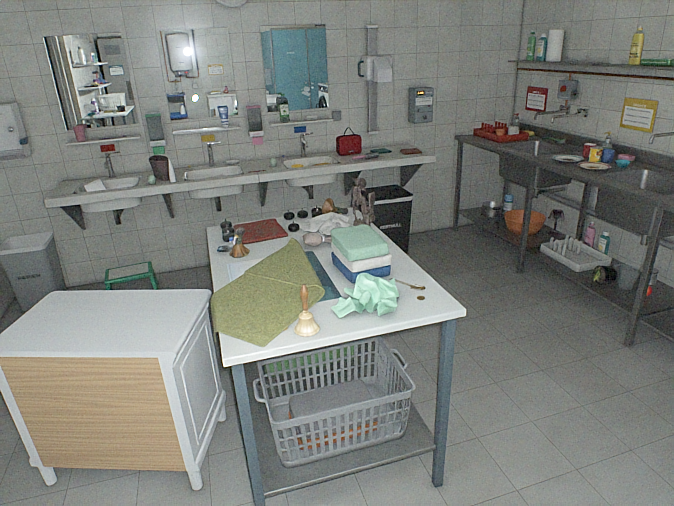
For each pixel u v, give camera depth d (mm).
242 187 3412
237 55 3410
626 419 2174
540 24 3746
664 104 2839
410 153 3674
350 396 1954
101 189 3231
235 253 1991
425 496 1856
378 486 1909
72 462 1884
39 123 3199
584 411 2237
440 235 4361
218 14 3271
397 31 3679
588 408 2254
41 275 3273
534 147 3822
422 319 1500
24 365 1686
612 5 3074
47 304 1975
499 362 2615
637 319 2615
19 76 3059
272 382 2027
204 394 1989
